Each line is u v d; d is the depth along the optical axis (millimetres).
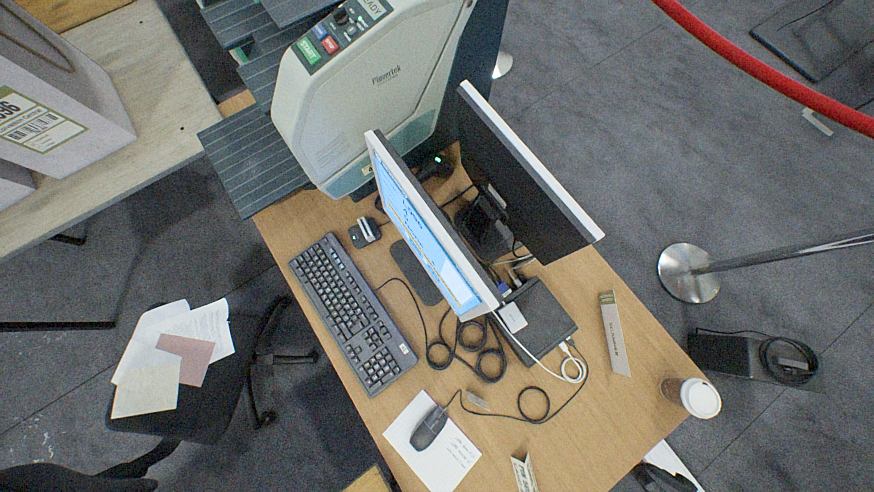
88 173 893
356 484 670
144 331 1051
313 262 830
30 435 1368
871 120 769
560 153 1774
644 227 1641
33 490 700
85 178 888
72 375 1439
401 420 739
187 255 1606
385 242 869
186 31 2054
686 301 1510
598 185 1714
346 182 741
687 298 1511
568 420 738
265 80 590
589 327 800
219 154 836
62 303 1536
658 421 737
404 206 572
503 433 731
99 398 1411
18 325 1162
